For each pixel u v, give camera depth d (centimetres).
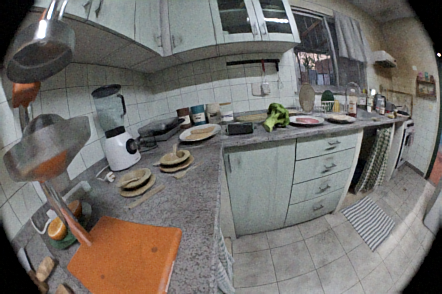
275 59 99.1
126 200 29.3
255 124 87.7
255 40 72.7
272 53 100.8
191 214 24.5
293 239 82.6
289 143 65.6
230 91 114.6
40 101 16.1
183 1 60.9
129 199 29.7
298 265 59.5
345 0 54.3
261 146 66.5
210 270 13.1
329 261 50.8
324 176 72.8
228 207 81.1
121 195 30.0
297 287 43.3
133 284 8.3
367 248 39.0
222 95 116.0
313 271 49.8
